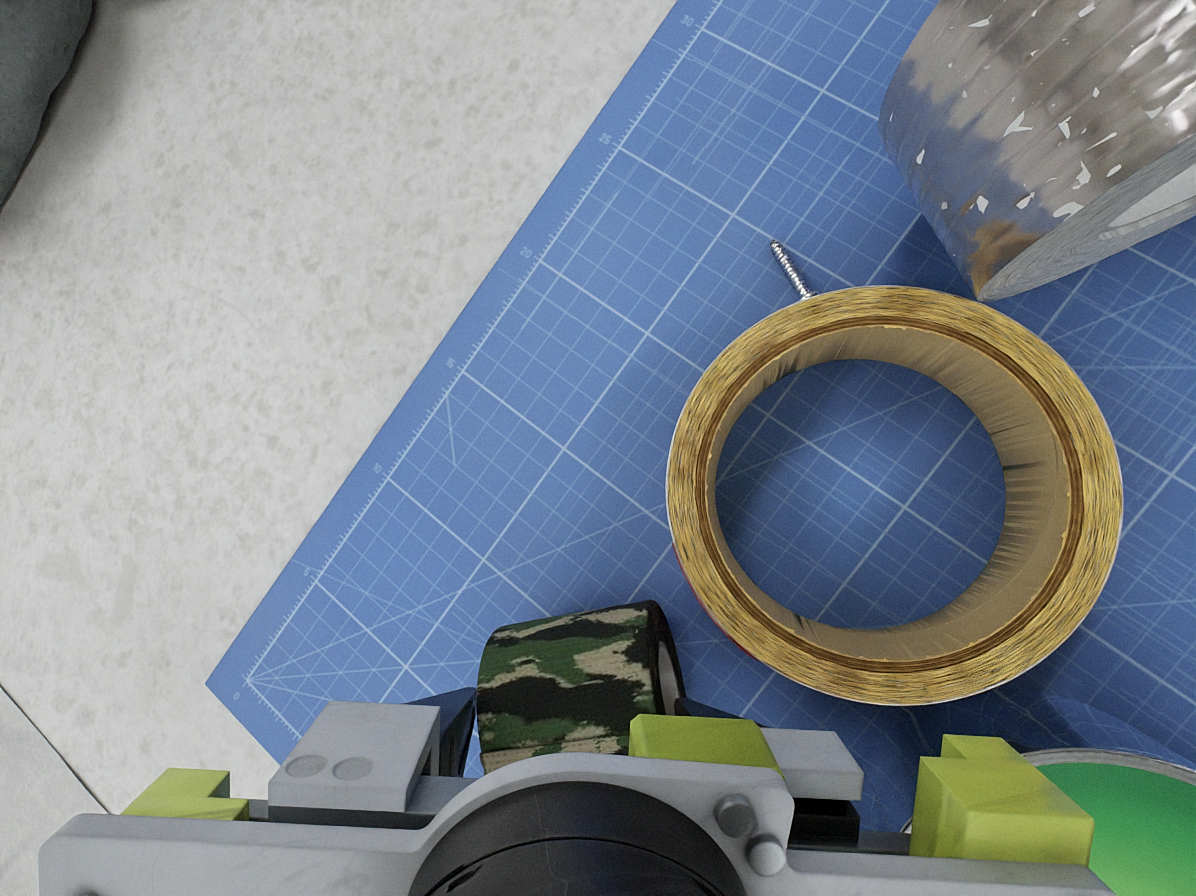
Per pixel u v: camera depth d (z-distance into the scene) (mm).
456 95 264
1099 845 147
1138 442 192
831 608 210
